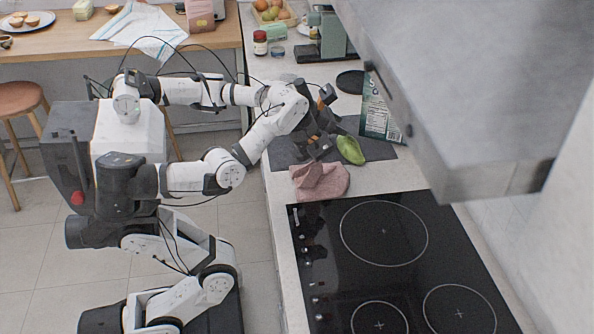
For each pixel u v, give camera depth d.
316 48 2.238
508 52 0.602
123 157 1.165
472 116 0.568
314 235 1.405
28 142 3.160
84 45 2.302
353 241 1.388
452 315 1.204
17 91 2.469
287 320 1.197
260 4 2.612
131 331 1.788
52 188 2.874
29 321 2.192
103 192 1.121
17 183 2.906
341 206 1.497
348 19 0.921
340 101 1.972
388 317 1.198
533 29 0.618
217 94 1.608
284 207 1.501
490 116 0.569
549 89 0.589
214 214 2.717
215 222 2.670
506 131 0.564
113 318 1.811
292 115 1.276
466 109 0.580
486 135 0.560
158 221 1.545
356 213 1.474
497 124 0.566
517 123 0.569
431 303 1.230
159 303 1.859
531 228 0.602
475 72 0.608
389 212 1.478
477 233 1.422
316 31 2.279
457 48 0.655
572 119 0.578
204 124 3.036
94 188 1.308
